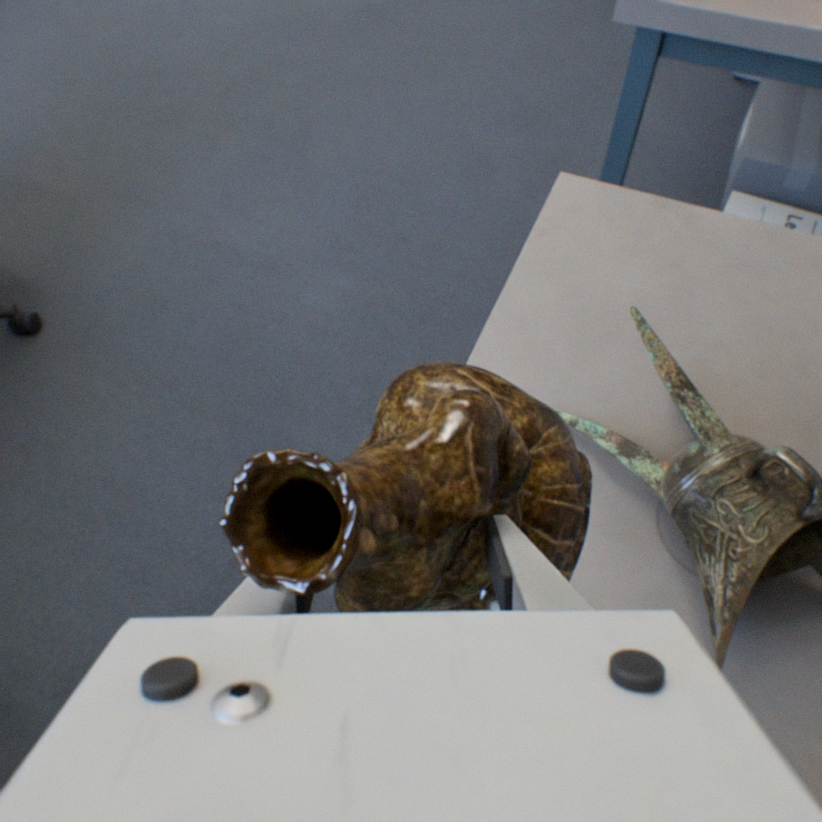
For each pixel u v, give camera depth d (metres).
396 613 0.093
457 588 0.195
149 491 1.421
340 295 1.694
